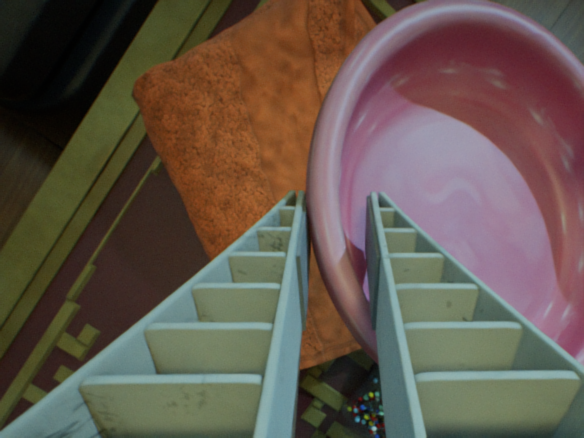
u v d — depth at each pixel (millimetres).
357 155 135
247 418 68
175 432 69
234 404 66
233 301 84
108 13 462
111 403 64
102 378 62
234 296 83
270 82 232
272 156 242
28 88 425
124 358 69
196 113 229
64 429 61
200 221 252
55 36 416
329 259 113
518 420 72
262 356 77
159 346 74
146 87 226
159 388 62
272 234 103
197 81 224
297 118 240
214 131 233
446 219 151
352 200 136
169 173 247
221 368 78
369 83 119
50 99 469
